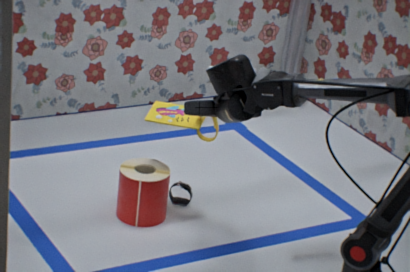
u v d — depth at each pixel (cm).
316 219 197.9
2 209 114.0
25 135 219.7
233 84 163.4
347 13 239.1
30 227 183.1
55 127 225.4
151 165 189.1
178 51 241.3
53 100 229.2
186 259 178.4
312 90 156.4
